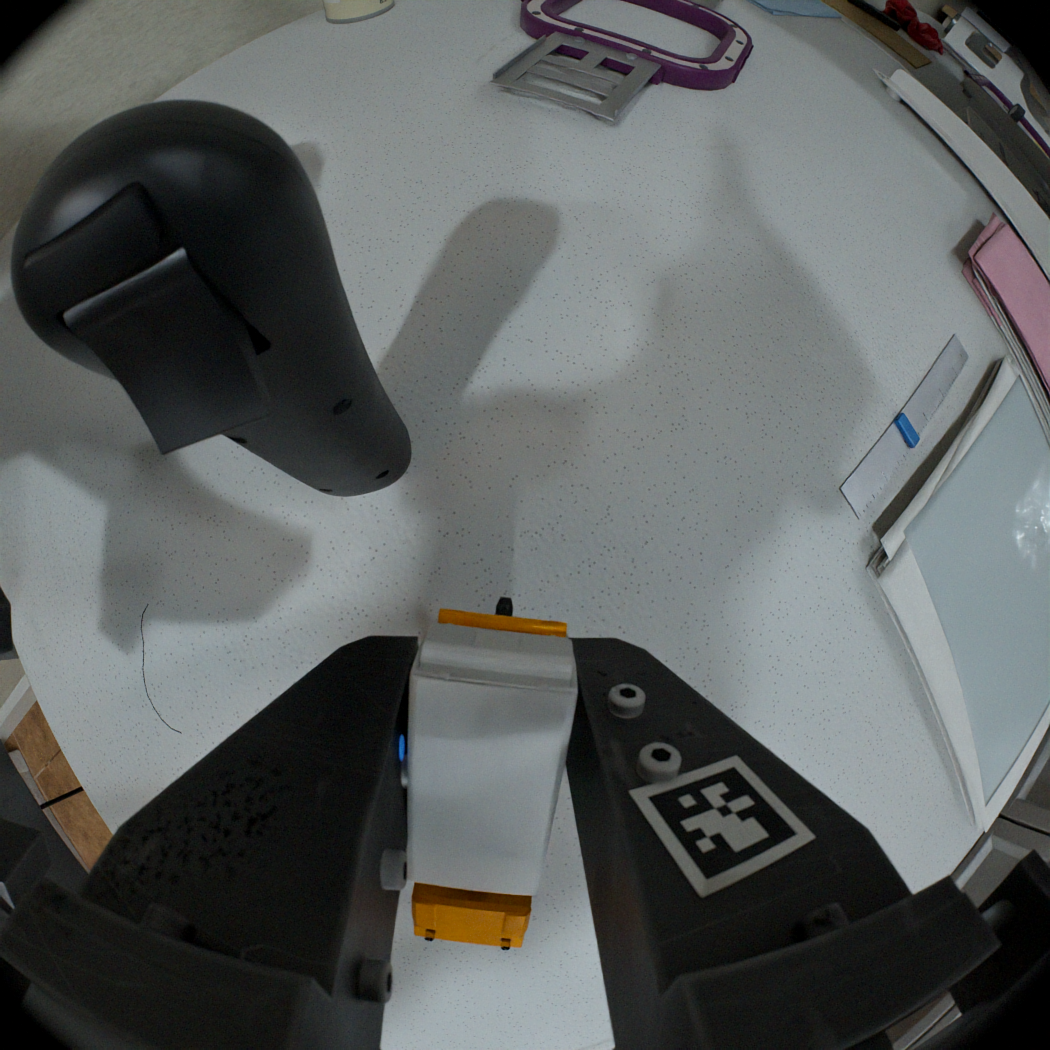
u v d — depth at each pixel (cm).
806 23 22.9
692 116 18.9
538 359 16.6
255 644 15.0
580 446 16.3
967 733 14.8
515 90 18.5
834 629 16.1
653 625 15.8
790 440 16.8
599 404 16.5
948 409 17.6
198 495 15.5
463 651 7.3
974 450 16.3
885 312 18.0
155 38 15.0
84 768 13.8
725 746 6.4
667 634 15.8
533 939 14.2
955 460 16.2
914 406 17.3
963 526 15.8
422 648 7.3
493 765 6.9
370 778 5.7
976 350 18.3
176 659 14.8
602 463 16.3
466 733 6.9
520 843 7.2
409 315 16.6
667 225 17.7
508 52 19.0
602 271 17.2
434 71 18.6
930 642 15.1
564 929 14.3
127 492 15.3
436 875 7.3
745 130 19.0
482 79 18.6
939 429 17.4
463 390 16.4
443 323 16.6
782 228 18.1
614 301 17.1
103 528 15.1
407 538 15.7
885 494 16.8
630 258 17.4
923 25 24.3
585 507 16.1
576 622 15.7
